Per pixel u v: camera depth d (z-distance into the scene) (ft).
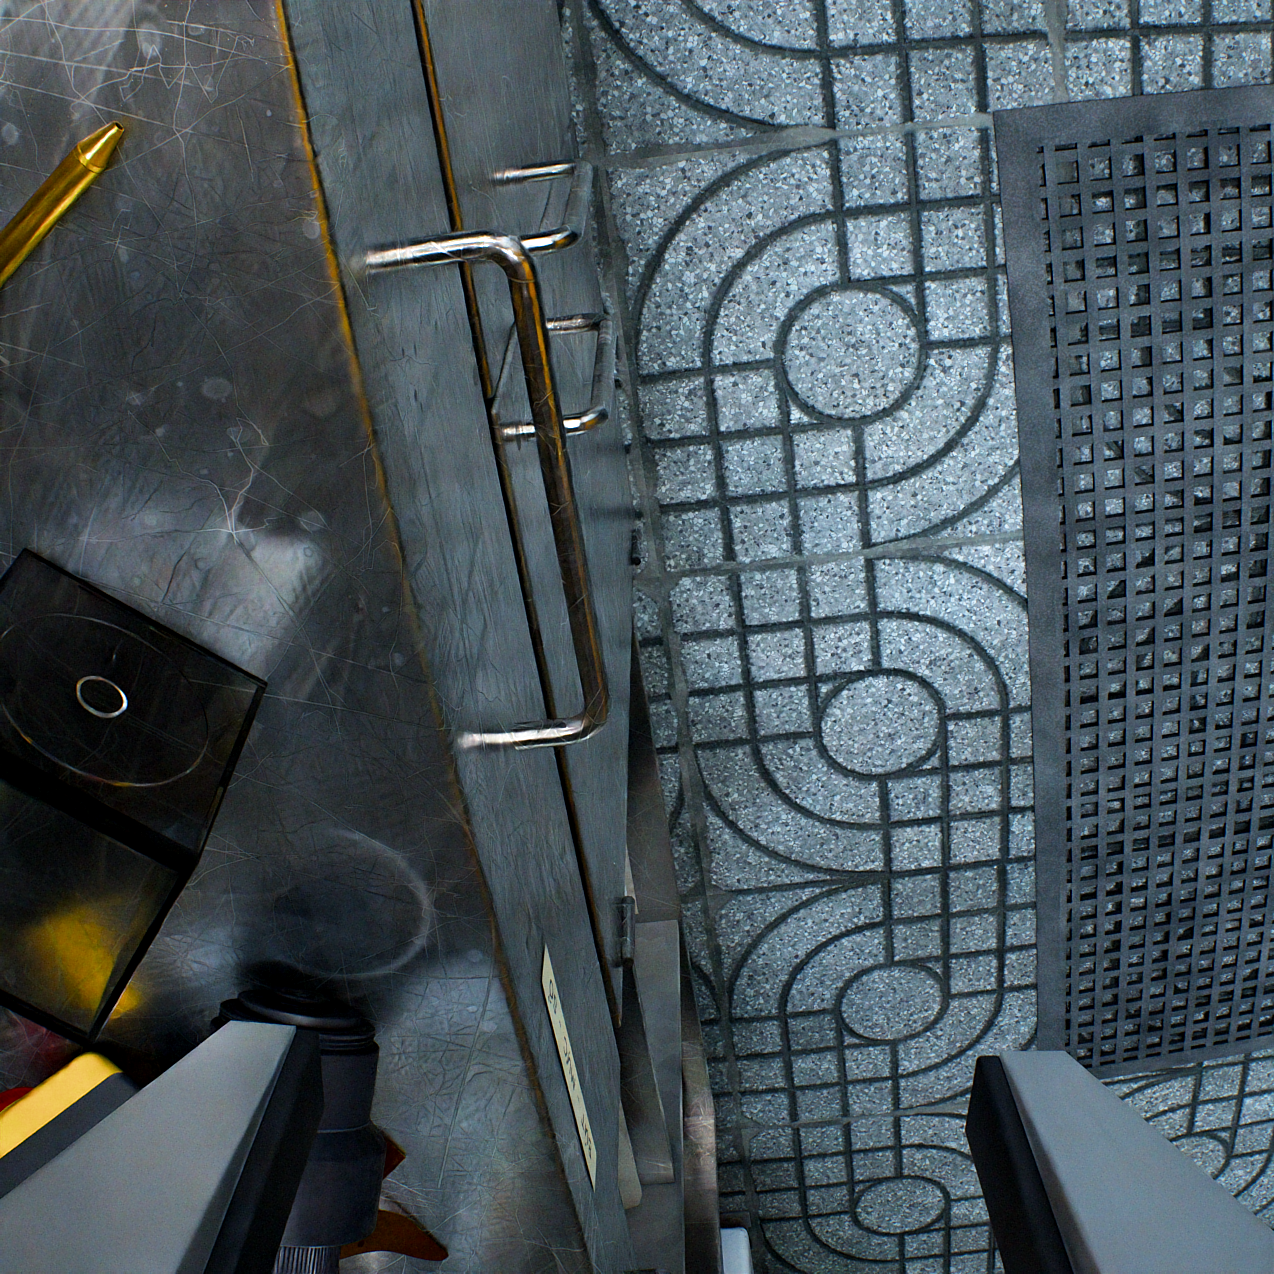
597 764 2.561
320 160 1.073
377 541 1.224
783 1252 6.473
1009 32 3.810
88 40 1.006
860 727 4.974
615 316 4.240
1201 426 4.385
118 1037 1.531
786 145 3.983
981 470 4.492
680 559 4.647
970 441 4.442
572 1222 1.688
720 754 5.026
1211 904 5.378
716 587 4.698
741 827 5.187
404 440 1.278
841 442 4.445
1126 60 3.840
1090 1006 5.662
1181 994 5.621
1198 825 5.180
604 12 3.791
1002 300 4.212
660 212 4.082
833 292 4.204
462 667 1.492
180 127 1.043
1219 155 3.973
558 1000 1.829
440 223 1.620
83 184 1.039
